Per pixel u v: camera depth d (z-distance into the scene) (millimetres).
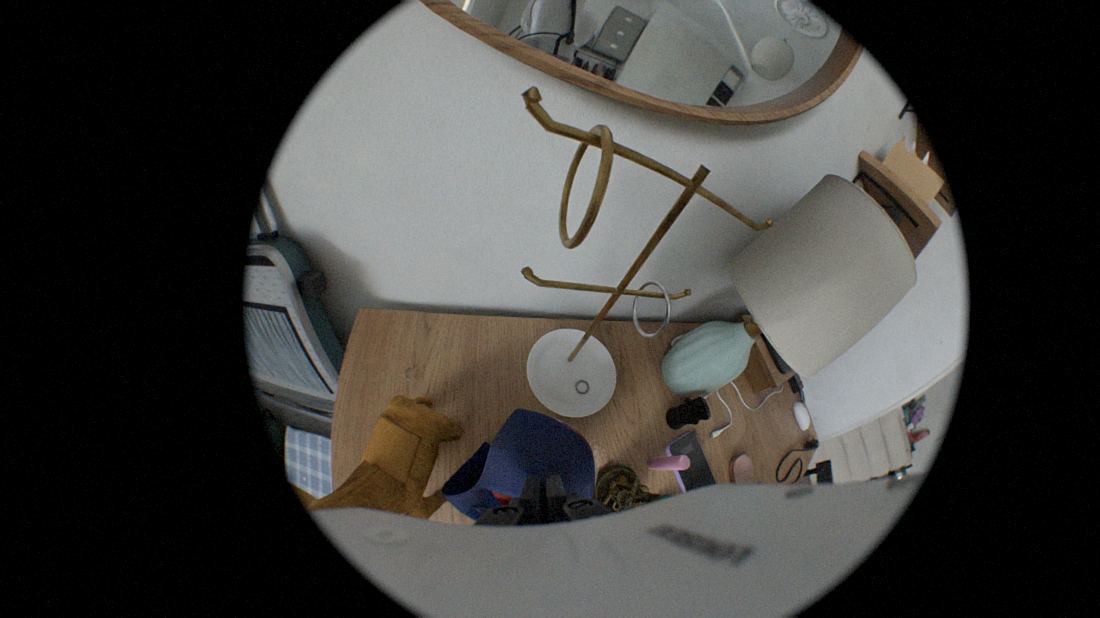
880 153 156
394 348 209
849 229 108
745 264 213
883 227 81
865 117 109
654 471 263
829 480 320
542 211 220
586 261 301
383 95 67
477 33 54
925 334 205
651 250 157
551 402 260
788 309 161
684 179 112
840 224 115
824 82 86
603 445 263
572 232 254
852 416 417
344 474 85
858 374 434
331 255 145
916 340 238
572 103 136
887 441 633
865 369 412
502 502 116
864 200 91
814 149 183
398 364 202
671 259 339
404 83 70
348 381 149
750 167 213
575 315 414
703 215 272
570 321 368
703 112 132
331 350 164
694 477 267
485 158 155
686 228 288
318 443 146
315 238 115
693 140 181
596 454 251
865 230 96
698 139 180
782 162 206
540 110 69
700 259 355
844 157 186
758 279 190
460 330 273
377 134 90
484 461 186
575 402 279
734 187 238
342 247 148
